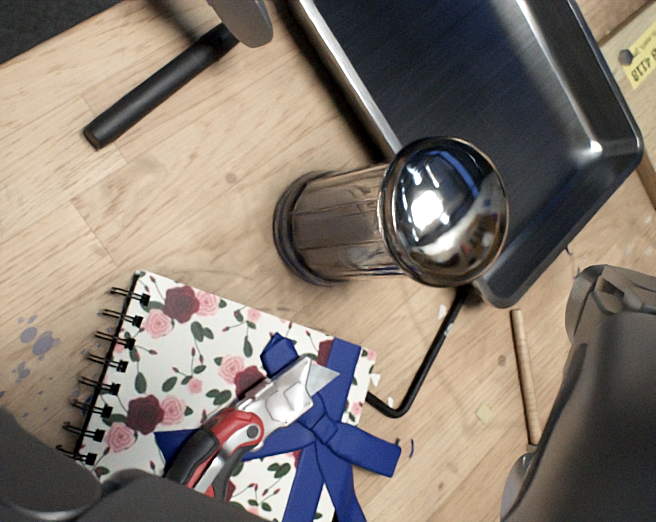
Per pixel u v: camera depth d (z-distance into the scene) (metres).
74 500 0.077
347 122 0.478
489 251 0.355
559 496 0.066
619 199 0.609
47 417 0.382
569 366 0.097
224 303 0.417
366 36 0.486
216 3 0.370
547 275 0.565
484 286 0.487
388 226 0.340
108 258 0.400
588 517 0.062
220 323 0.416
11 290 0.375
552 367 0.565
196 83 0.427
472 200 0.344
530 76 0.560
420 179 0.336
